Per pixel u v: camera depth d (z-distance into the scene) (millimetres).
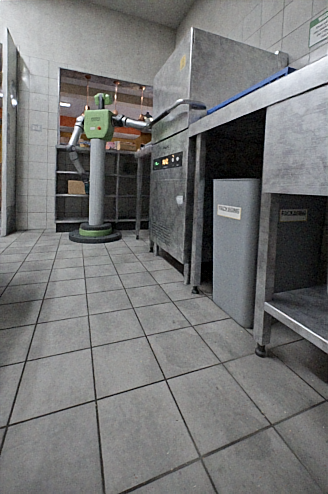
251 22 1752
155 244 1797
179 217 1293
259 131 1107
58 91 2631
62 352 748
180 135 1303
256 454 482
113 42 2831
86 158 2793
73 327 879
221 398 606
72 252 1816
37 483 422
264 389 639
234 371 697
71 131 9186
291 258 959
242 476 444
